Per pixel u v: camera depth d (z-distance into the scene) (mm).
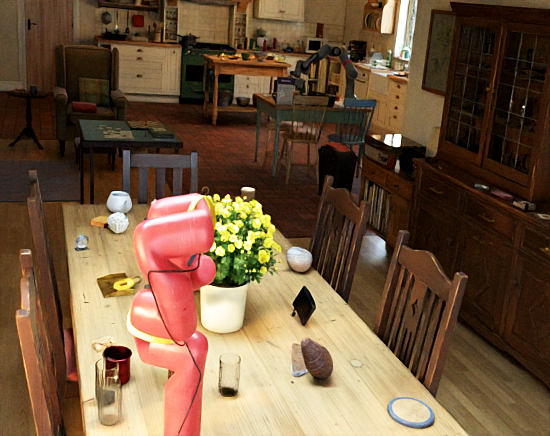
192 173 3692
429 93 5440
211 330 2313
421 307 2226
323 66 12371
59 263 4756
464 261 4264
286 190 7156
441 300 2124
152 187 6757
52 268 2770
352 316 2539
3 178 6514
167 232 1383
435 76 5335
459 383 3759
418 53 5586
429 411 1965
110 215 3093
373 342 2360
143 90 11414
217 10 12060
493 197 3932
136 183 6833
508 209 3792
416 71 5621
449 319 2061
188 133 9424
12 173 6703
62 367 2504
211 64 10208
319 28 12582
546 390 3783
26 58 11145
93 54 7988
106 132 5316
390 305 2439
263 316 2464
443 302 2118
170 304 1419
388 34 11400
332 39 13017
